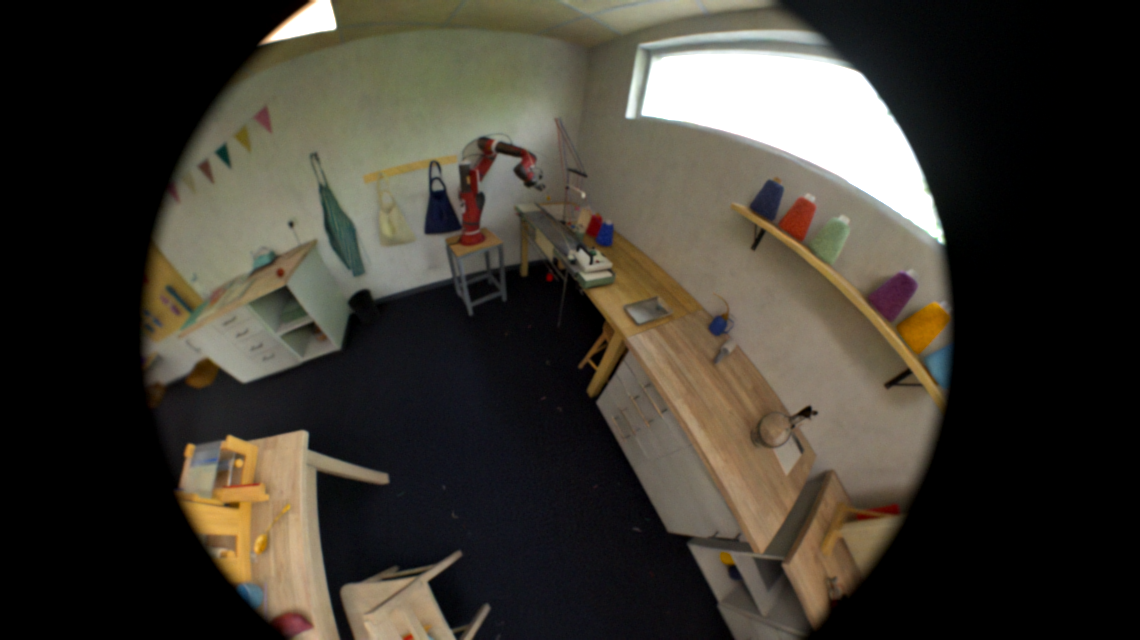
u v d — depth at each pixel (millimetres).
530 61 924
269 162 614
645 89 857
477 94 1025
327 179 969
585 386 1566
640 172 1156
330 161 895
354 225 1312
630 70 786
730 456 557
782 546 327
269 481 332
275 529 244
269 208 808
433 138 1162
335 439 1067
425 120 1034
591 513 1003
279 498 313
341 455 1009
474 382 1524
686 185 912
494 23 593
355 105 721
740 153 578
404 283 1964
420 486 1012
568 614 592
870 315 244
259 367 1055
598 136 1332
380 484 961
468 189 1277
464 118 1136
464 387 1491
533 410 1426
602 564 793
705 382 762
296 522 291
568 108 1305
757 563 436
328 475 894
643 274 1214
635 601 622
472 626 416
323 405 1202
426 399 1396
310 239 1179
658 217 1179
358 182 1123
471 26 595
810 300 520
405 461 1095
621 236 1532
